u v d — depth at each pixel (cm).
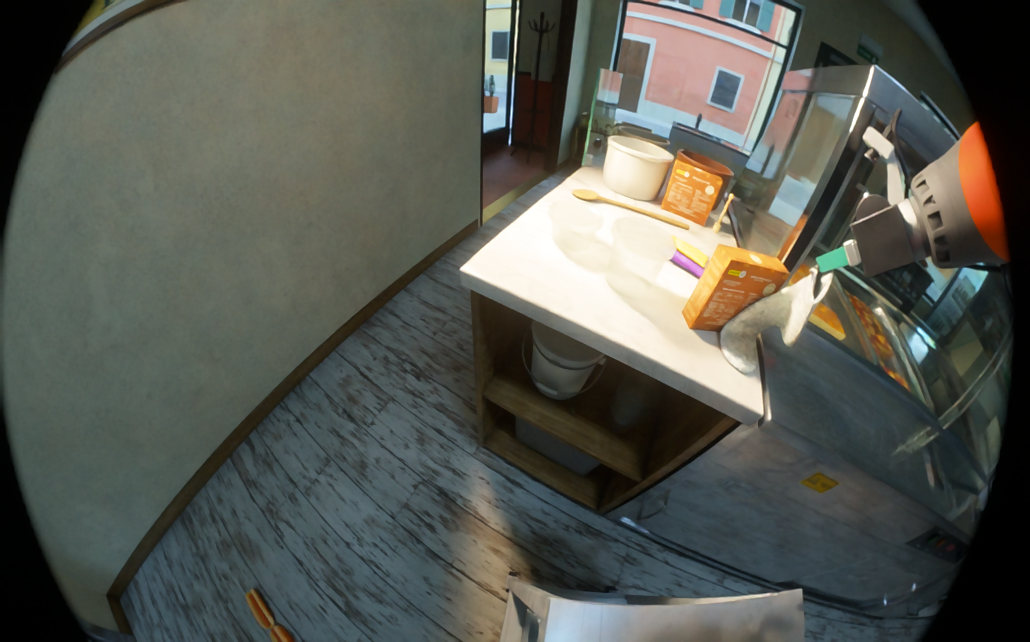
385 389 130.8
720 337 38.9
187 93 44.0
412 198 154.6
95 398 39.7
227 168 66.3
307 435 111.0
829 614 53.9
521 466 98.5
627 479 74.2
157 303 58.0
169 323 63.5
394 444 113.8
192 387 76.3
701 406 48.8
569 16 214.6
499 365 81.8
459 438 118.1
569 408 74.3
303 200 98.1
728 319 38.5
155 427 62.8
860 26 87.2
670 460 52.0
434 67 122.9
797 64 161.6
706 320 39.0
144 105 34.0
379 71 99.4
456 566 85.3
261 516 84.6
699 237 62.1
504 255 49.8
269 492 91.6
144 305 53.7
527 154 386.0
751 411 31.5
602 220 61.8
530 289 44.1
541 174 329.3
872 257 16.2
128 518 49.1
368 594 75.0
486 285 45.6
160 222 52.1
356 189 119.4
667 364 35.9
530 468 98.1
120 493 47.1
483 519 97.1
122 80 24.2
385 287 164.1
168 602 47.5
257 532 80.1
